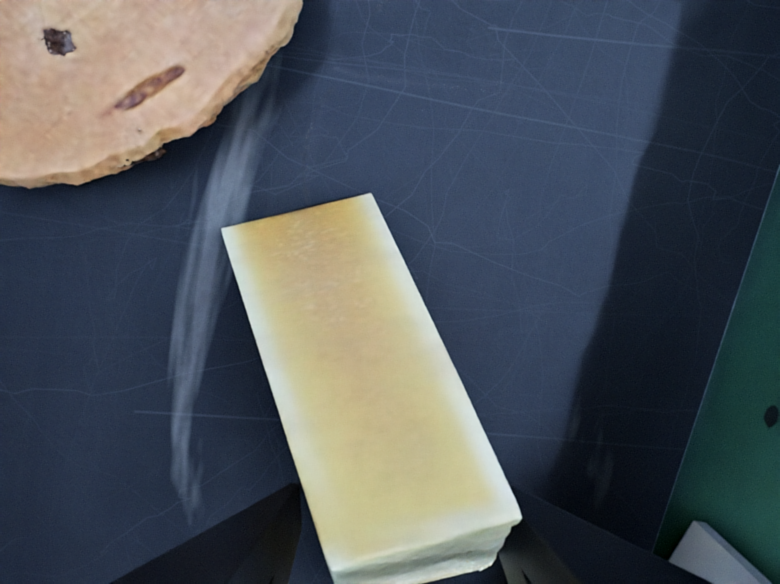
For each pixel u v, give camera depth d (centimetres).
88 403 15.7
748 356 16.2
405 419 8.3
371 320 10.3
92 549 16.5
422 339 9.6
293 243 13.4
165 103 12.3
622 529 17.7
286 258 12.8
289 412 8.9
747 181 15.9
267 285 12.0
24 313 15.1
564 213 15.7
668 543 17.9
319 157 14.9
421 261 15.6
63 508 16.2
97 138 12.4
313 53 14.4
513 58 14.8
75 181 12.7
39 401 15.5
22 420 15.6
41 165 12.5
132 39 12.0
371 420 8.4
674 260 16.2
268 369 9.8
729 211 16.0
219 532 8.9
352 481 7.7
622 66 15.0
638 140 15.4
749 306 16.5
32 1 11.8
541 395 16.6
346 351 9.8
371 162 15.0
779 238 16.0
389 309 10.4
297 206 15.1
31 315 15.1
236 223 15.0
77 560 16.5
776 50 15.3
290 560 10.4
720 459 16.5
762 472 15.0
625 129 15.4
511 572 10.0
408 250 15.5
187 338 15.5
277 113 14.6
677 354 16.7
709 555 15.5
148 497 16.3
